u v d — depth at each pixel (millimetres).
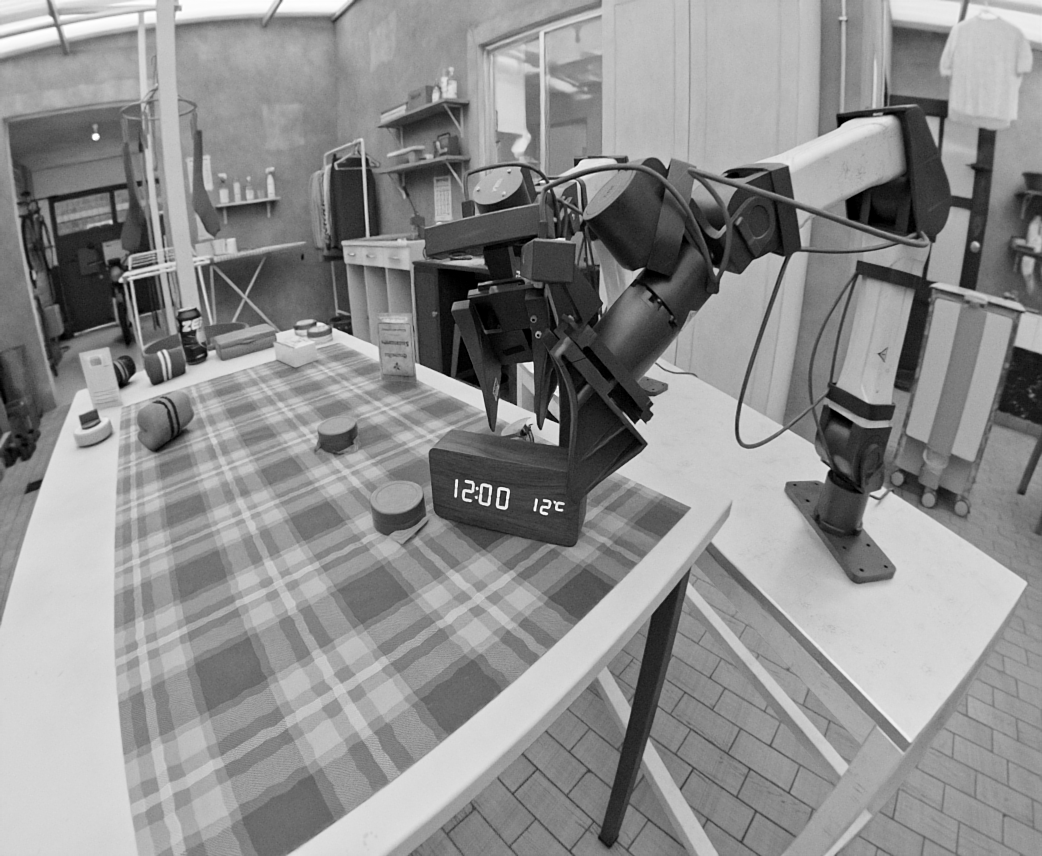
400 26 3034
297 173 4012
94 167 5340
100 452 569
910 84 2607
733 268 333
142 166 2571
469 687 283
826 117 1355
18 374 2460
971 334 1332
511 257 439
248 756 225
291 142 3876
